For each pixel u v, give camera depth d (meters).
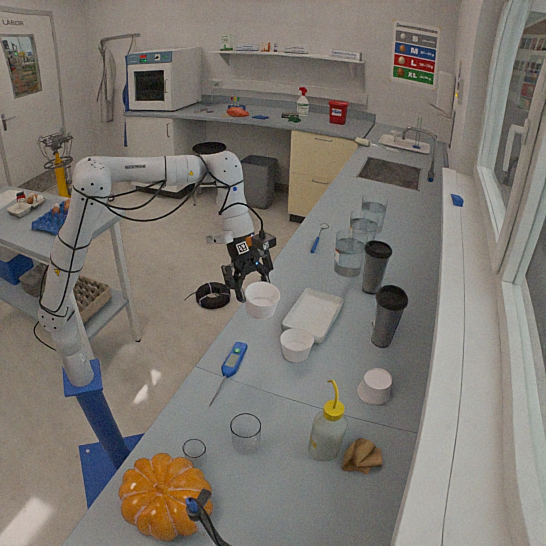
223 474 0.799
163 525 0.605
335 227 1.738
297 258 1.527
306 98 3.422
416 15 2.786
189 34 3.646
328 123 3.295
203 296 2.688
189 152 3.976
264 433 0.899
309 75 3.476
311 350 1.134
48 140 3.331
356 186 2.134
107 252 3.202
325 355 1.118
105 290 2.090
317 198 3.413
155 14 3.629
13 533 1.323
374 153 2.654
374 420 0.928
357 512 0.716
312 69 3.433
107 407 1.281
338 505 0.734
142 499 0.638
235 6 3.323
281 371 1.066
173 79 3.427
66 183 3.867
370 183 2.183
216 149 3.665
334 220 1.792
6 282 2.241
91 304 1.996
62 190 3.799
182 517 0.620
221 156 0.908
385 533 0.668
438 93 2.525
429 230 1.756
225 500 0.742
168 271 3.004
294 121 3.254
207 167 0.924
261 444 0.872
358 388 1.010
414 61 3.022
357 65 3.254
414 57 3.002
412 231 1.739
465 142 1.745
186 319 2.570
